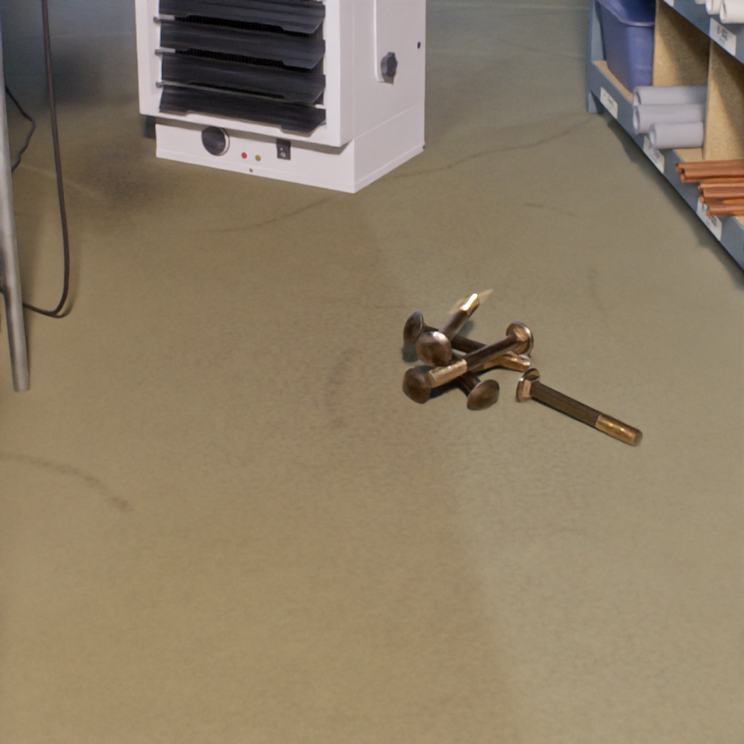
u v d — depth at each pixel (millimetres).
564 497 1548
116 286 2059
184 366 1834
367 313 1977
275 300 2016
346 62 2308
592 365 1832
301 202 2360
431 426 1694
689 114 2335
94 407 1734
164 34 2433
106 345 1887
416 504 1540
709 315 1963
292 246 2192
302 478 1589
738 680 1252
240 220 2289
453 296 2027
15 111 2819
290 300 2016
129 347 1882
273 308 1992
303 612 1363
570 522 1503
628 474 1589
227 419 1710
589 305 1997
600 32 2739
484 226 2264
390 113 2465
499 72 3053
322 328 1935
